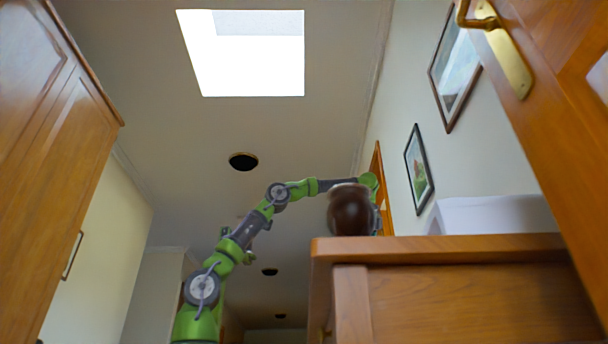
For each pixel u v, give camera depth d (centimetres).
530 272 61.8
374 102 286.2
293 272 653.8
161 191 408.1
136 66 264.4
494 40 57.1
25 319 158.6
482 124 114.7
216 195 420.1
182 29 242.0
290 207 451.1
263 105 302.4
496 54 56.5
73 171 192.6
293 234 518.0
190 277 86.8
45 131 171.7
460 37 127.9
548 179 45.5
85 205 202.8
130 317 480.1
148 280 509.5
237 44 332.0
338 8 232.9
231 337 875.2
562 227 43.1
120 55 255.9
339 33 248.2
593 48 39.2
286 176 392.8
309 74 276.9
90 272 298.7
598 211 37.8
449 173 140.8
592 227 38.6
